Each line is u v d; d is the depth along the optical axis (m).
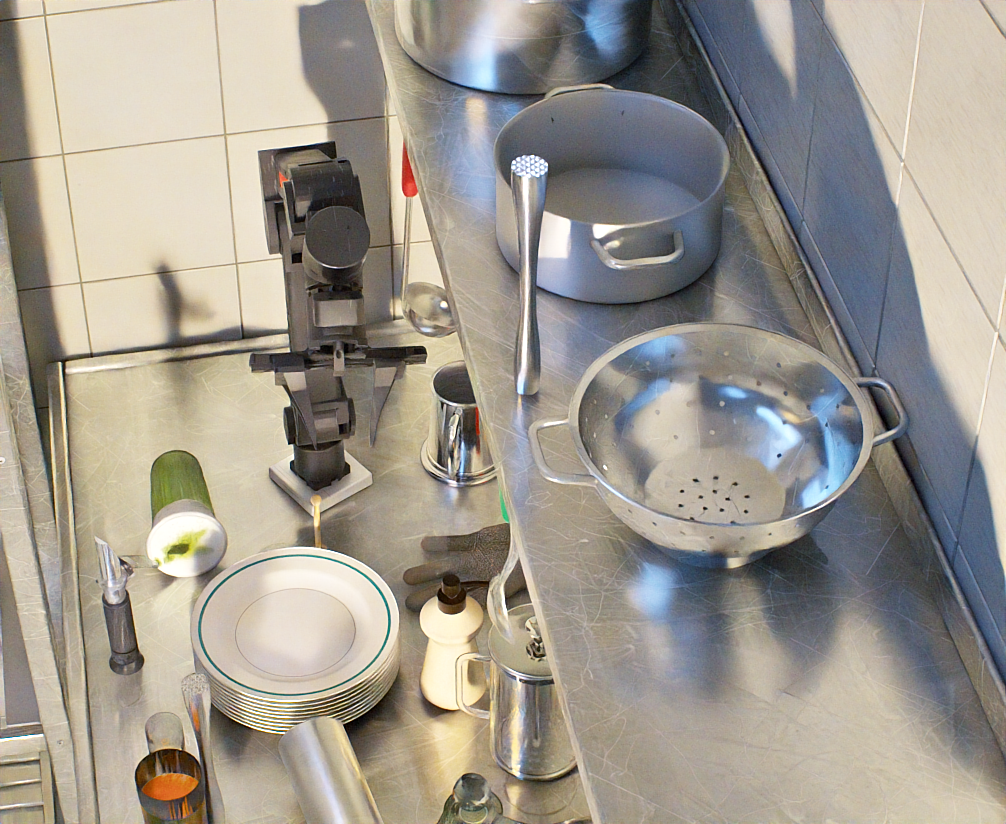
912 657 1.621
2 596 2.898
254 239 2.822
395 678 2.481
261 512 2.677
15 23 2.547
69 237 2.764
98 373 2.867
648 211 2.018
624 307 1.923
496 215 1.970
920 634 1.638
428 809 2.342
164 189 2.745
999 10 1.409
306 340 2.526
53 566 3.065
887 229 1.697
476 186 2.054
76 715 2.424
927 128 1.577
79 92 2.628
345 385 2.850
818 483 1.708
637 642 1.634
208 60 2.634
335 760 2.277
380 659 2.404
